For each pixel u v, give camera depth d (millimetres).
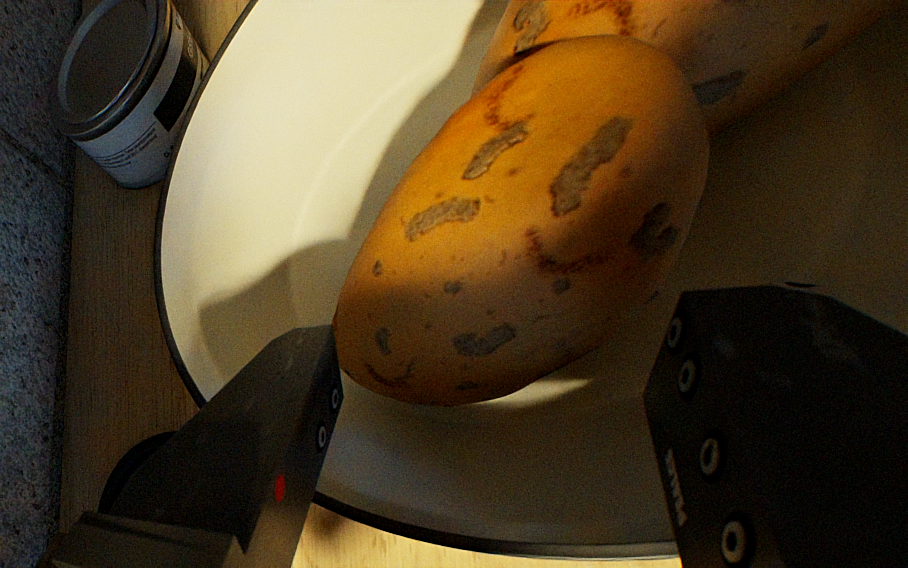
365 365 144
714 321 76
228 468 95
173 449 107
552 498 123
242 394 111
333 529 188
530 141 98
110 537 85
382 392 150
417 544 170
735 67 99
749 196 124
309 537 193
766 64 99
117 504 101
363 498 139
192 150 188
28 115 287
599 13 104
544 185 95
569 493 122
